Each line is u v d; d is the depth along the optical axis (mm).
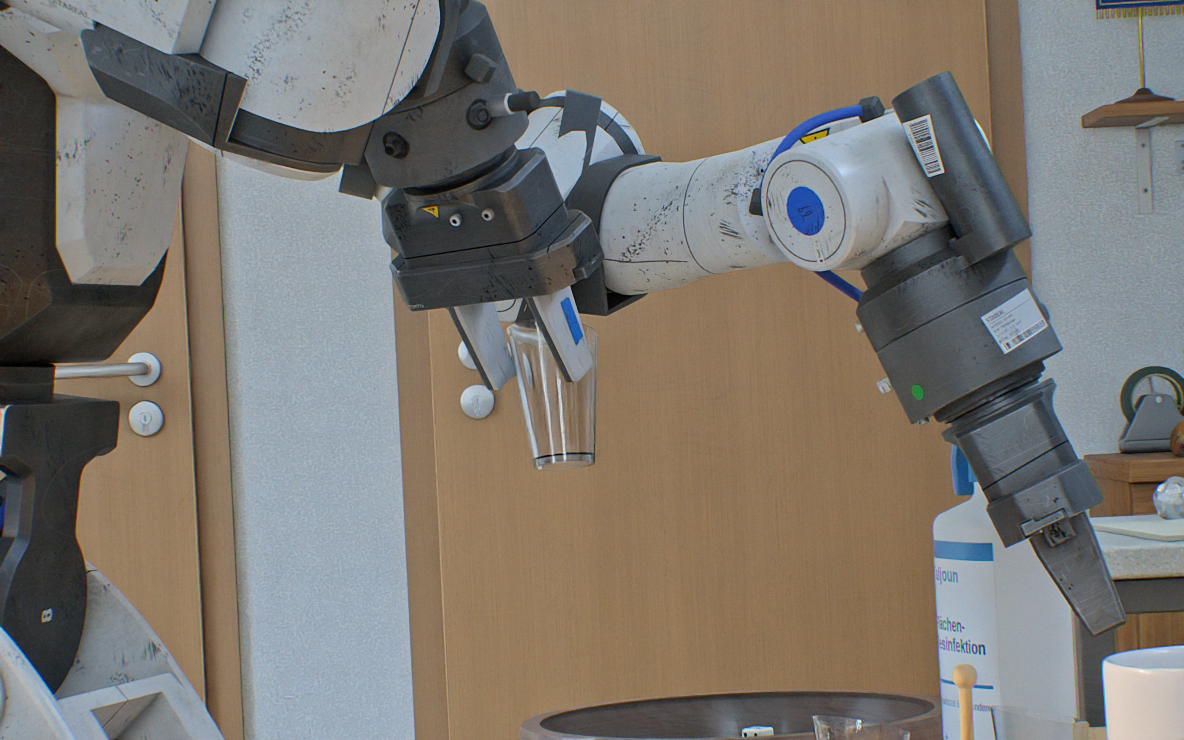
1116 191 4648
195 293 4630
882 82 4616
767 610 4610
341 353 4646
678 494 4611
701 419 4612
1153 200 4648
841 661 4610
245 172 4647
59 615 1601
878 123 1605
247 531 4644
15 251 1500
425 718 4626
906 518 4612
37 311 1517
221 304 4630
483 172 1612
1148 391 4647
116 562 4610
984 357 1563
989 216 1557
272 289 4646
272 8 1298
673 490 4611
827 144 1574
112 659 1649
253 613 4643
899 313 1576
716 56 4616
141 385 4604
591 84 4615
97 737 1521
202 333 4630
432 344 4612
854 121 1668
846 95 4615
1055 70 4649
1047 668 1679
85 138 1512
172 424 4611
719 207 1665
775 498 4612
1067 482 1542
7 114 1483
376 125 1588
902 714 2033
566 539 4611
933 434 4612
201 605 4617
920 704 2011
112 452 4611
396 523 4644
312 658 4643
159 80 1295
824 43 4616
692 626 4610
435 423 4612
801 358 4613
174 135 1608
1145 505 4271
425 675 4627
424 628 4627
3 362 1550
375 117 1342
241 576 4644
